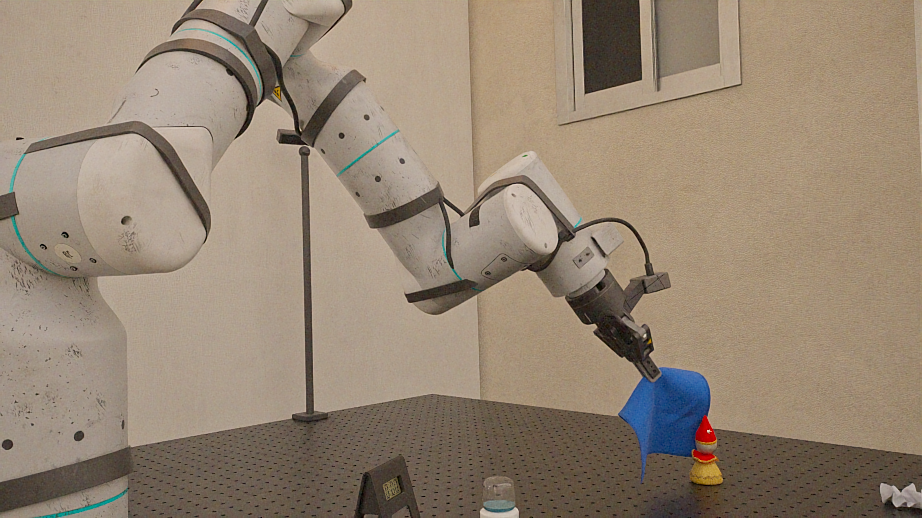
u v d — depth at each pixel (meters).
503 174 0.982
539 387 2.090
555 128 2.056
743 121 1.677
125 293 1.540
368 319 1.973
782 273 1.613
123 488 0.639
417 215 0.951
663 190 1.817
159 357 1.582
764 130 1.643
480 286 0.965
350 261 1.941
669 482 1.095
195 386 1.633
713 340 1.723
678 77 1.848
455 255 0.946
